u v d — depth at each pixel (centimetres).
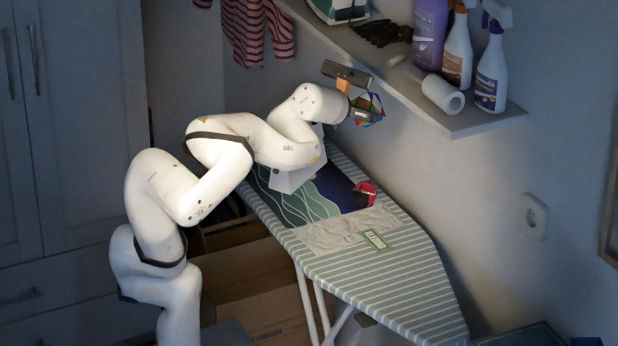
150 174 183.6
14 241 303.2
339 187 264.9
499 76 207.2
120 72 298.1
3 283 306.1
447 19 225.0
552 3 199.1
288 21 294.6
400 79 226.2
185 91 380.4
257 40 299.1
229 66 377.6
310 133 207.4
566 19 196.1
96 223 313.5
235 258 325.6
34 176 297.2
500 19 202.8
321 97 205.5
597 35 188.9
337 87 218.1
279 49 298.4
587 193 200.1
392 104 267.0
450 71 220.9
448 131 204.3
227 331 238.4
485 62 209.1
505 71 207.8
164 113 379.8
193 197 179.6
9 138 288.7
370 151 283.9
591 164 197.4
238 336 236.9
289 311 311.0
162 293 203.9
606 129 191.5
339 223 250.0
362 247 240.8
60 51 286.6
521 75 212.8
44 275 311.9
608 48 186.8
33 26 279.1
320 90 206.1
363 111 218.6
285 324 312.6
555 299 216.5
